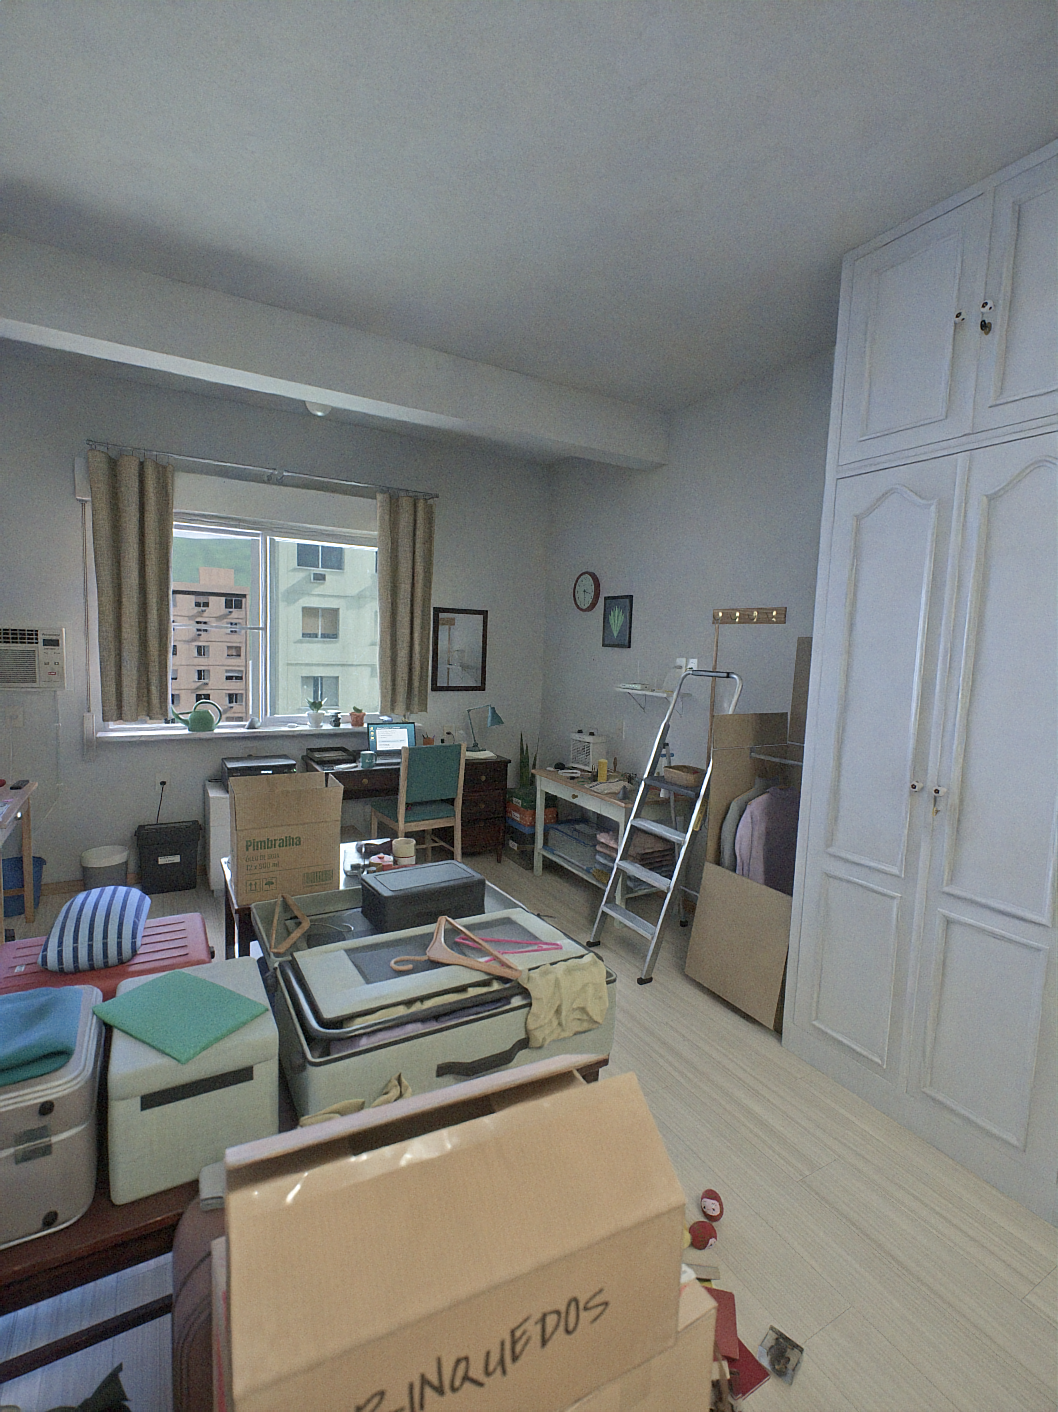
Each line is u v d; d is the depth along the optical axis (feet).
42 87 5.611
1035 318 5.920
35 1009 4.128
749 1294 5.186
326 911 7.010
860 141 5.878
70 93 5.663
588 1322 2.398
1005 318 6.111
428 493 14.494
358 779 13.163
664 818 12.076
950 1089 6.660
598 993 5.129
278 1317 1.985
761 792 9.776
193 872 12.846
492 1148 2.490
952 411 6.544
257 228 7.460
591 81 5.353
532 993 4.872
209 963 5.068
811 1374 4.627
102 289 8.232
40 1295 3.617
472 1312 2.169
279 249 7.853
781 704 10.728
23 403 11.470
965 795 6.493
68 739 12.292
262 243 7.744
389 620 14.145
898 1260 5.524
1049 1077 5.916
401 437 14.838
